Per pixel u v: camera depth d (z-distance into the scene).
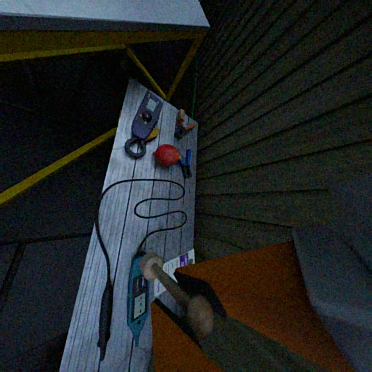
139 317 0.229
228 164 0.476
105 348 0.200
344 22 0.262
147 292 0.245
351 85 0.238
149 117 0.300
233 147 0.466
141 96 0.339
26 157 0.465
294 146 0.300
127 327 0.236
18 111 0.469
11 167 0.438
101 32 0.190
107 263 0.226
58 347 0.446
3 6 0.115
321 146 0.257
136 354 0.238
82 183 0.564
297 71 0.330
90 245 0.218
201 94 0.795
